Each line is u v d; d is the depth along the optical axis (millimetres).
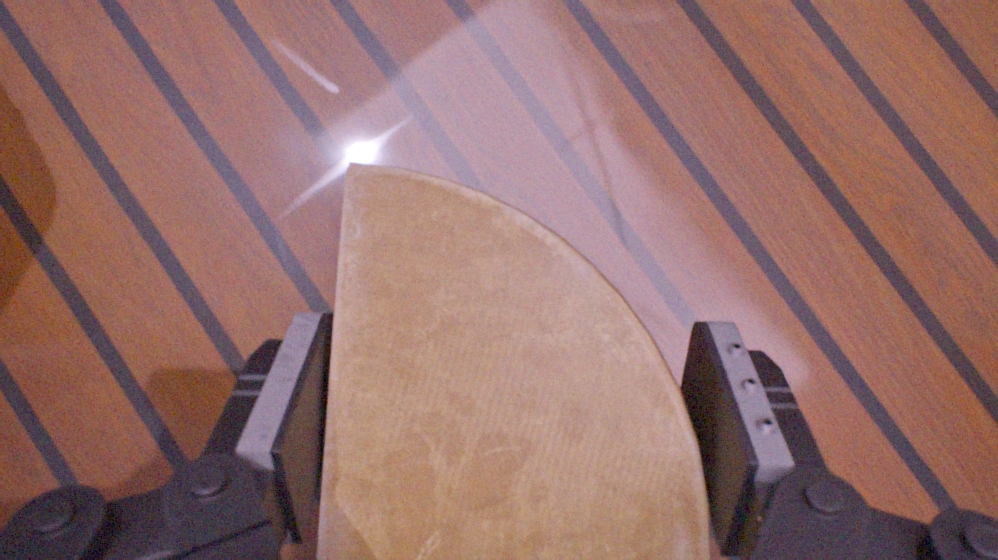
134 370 213
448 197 130
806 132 222
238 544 90
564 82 223
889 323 216
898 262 218
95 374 213
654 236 218
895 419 213
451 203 130
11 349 214
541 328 126
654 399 122
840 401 213
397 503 124
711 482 121
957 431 213
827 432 212
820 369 214
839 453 212
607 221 219
